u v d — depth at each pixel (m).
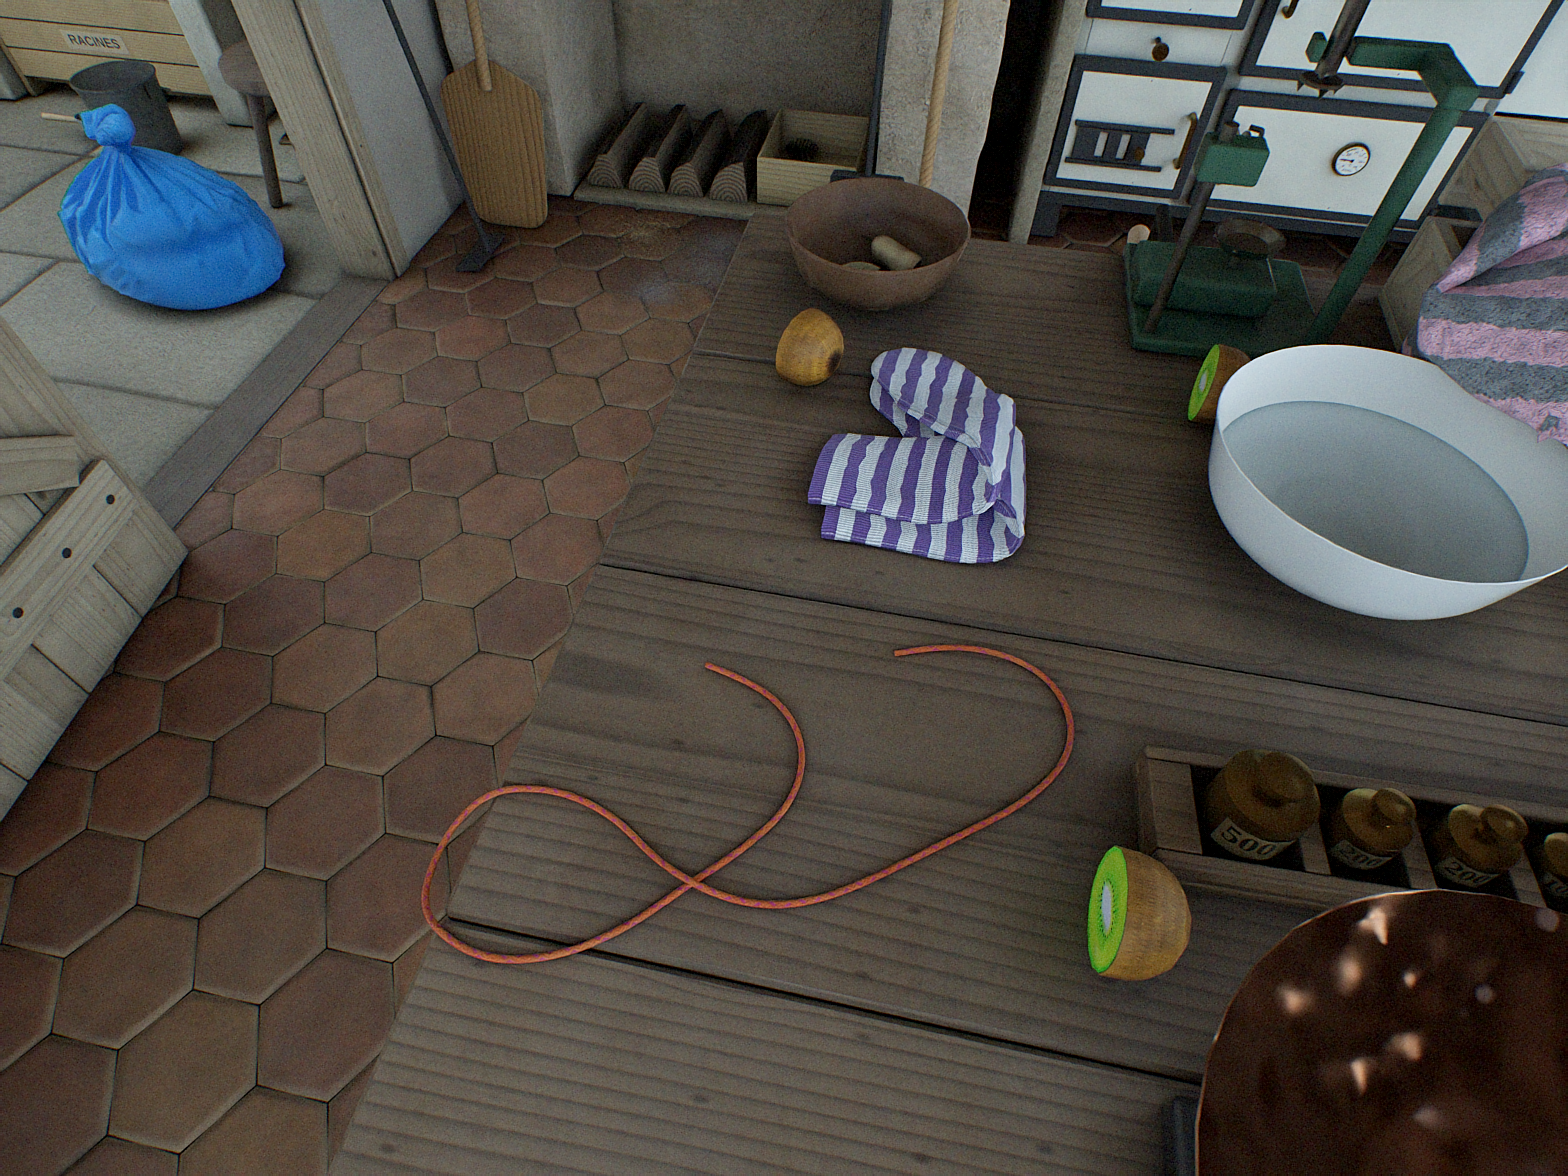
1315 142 1.918
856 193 0.745
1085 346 0.698
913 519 0.558
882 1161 0.351
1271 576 0.548
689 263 2.155
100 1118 1.003
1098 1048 0.377
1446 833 0.400
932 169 1.953
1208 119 1.929
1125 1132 0.358
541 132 2.075
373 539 1.570
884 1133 0.357
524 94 2.024
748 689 0.490
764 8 2.371
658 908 0.410
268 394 1.810
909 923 0.410
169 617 1.451
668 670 0.497
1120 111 1.948
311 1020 1.070
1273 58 1.814
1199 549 0.562
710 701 0.485
